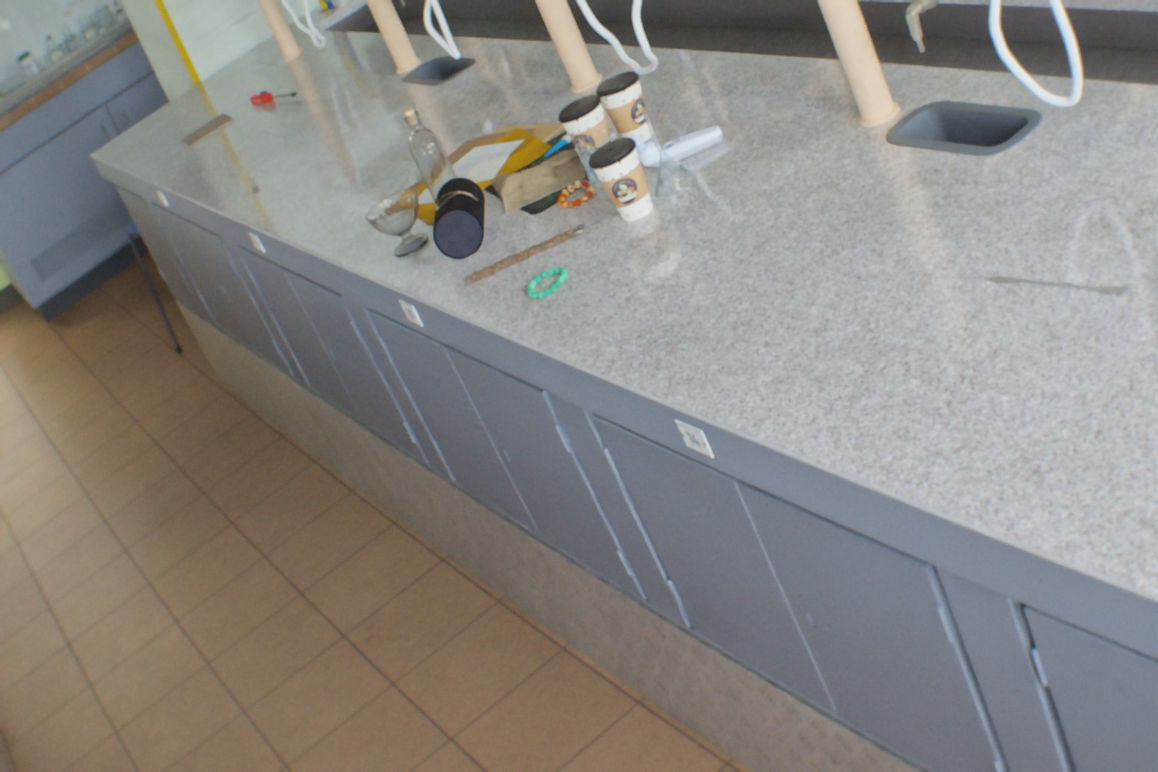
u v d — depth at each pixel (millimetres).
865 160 2344
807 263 2137
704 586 2304
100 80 6867
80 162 6841
